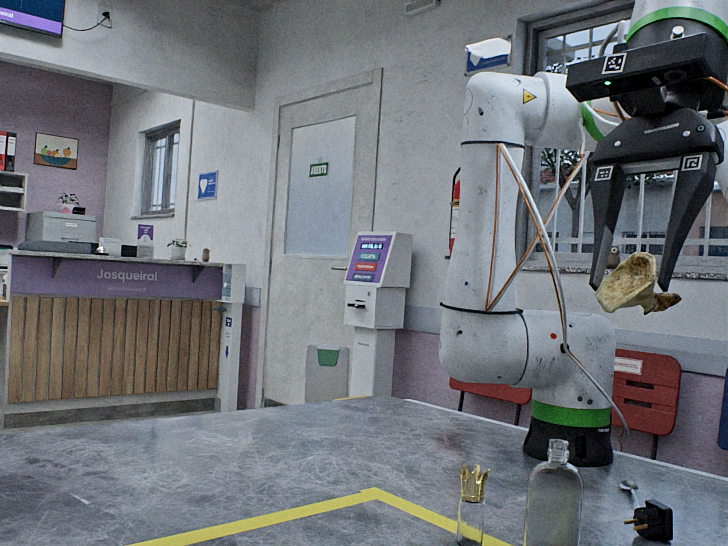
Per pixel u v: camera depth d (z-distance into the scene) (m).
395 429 1.277
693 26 0.601
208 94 4.238
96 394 4.101
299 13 4.116
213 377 4.640
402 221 3.336
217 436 1.139
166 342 4.396
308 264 3.923
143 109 5.937
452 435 1.256
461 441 1.213
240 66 4.381
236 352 4.270
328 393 2.687
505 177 1.064
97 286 4.079
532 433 1.147
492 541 0.753
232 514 0.787
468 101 1.083
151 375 4.336
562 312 0.979
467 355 1.076
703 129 0.564
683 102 0.593
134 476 0.898
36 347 3.868
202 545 0.693
